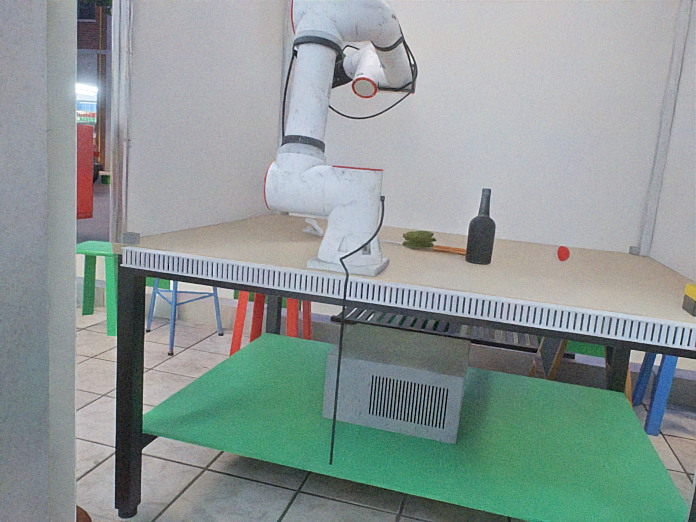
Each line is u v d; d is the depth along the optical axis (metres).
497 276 1.335
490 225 1.468
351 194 1.214
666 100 1.882
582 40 1.950
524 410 1.796
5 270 0.851
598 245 2.029
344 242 1.233
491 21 2.018
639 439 1.659
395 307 1.200
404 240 1.839
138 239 1.356
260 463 1.792
